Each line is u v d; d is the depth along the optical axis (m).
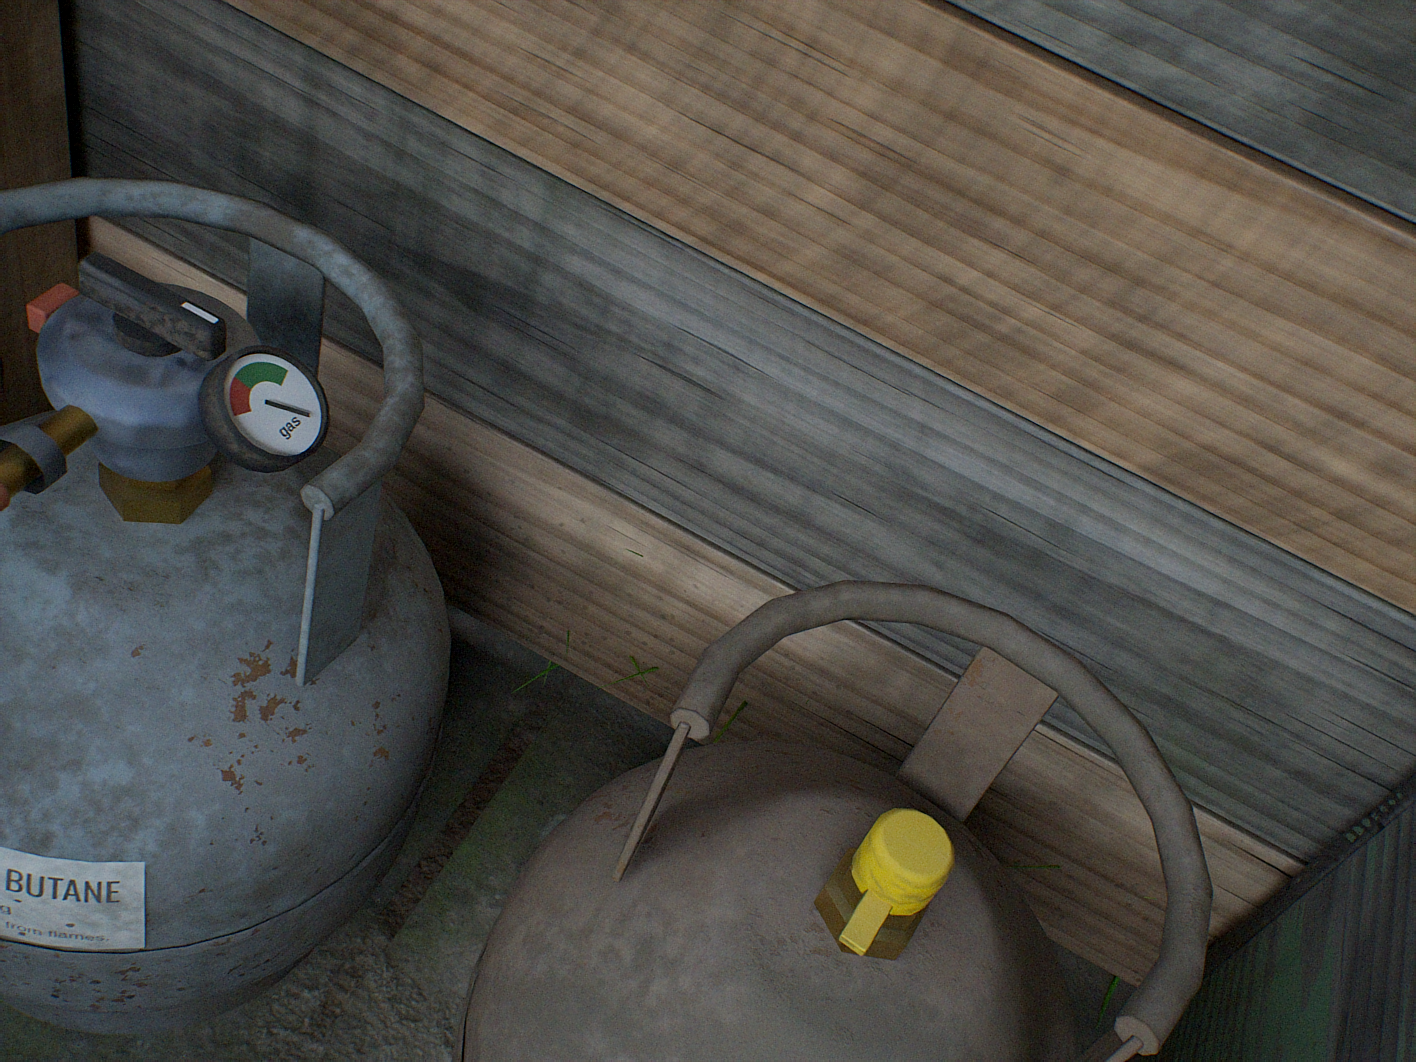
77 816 0.499
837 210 0.563
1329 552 0.567
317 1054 0.669
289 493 0.550
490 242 0.648
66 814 0.498
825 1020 0.465
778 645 0.733
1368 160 0.476
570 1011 0.491
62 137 0.691
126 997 0.571
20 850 0.500
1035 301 0.552
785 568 0.698
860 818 0.521
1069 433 0.582
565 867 0.534
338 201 0.671
